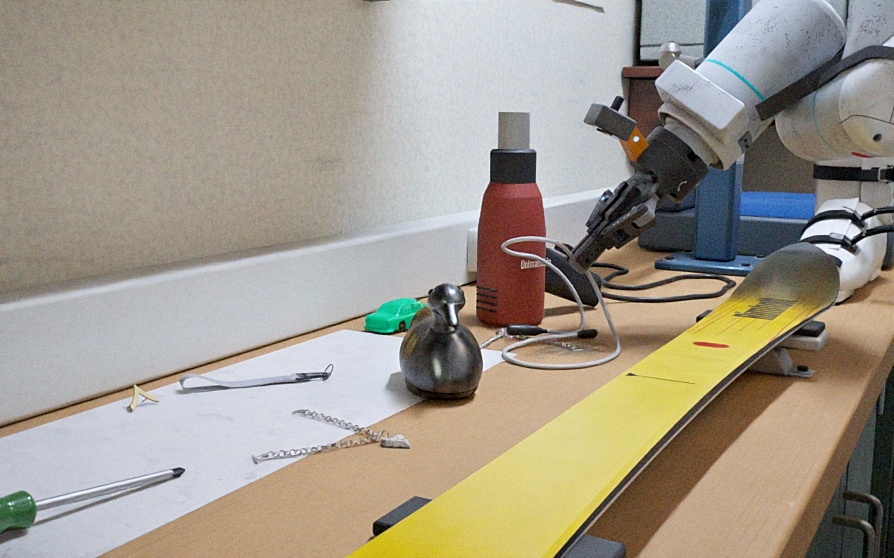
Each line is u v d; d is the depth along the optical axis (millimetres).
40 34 825
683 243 1731
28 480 647
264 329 1017
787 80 1018
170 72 956
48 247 850
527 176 1115
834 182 1400
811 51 1015
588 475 505
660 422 586
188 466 676
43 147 837
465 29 1462
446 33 1414
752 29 1025
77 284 839
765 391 880
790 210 1655
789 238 1642
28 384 771
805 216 1639
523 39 1638
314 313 1090
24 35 812
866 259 1321
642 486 651
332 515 599
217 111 1018
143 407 809
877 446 1920
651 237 1758
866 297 1346
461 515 458
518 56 1626
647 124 2094
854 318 1205
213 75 1008
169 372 903
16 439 727
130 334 858
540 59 1703
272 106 1093
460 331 842
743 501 628
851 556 1153
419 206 1389
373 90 1264
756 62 1012
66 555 539
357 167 1247
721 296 1341
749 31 1026
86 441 724
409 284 1263
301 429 757
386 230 1247
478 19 1495
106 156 897
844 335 1110
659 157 1032
